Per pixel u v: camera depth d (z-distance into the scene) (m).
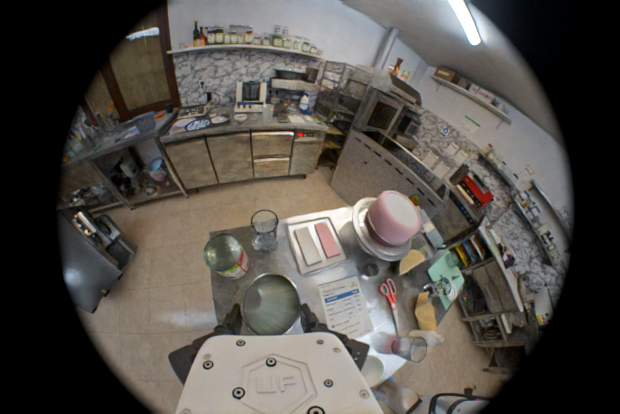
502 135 0.857
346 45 1.103
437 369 0.759
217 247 0.303
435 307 0.425
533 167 0.581
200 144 1.016
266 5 0.553
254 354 0.058
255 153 1.361
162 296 0.753
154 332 0.548
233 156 1.279
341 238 0.539
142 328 0.511
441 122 1.637
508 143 0.814
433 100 1.611
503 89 0.538
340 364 0.057
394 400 0.204
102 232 0.467
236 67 1.007
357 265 0.486
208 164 1.214
